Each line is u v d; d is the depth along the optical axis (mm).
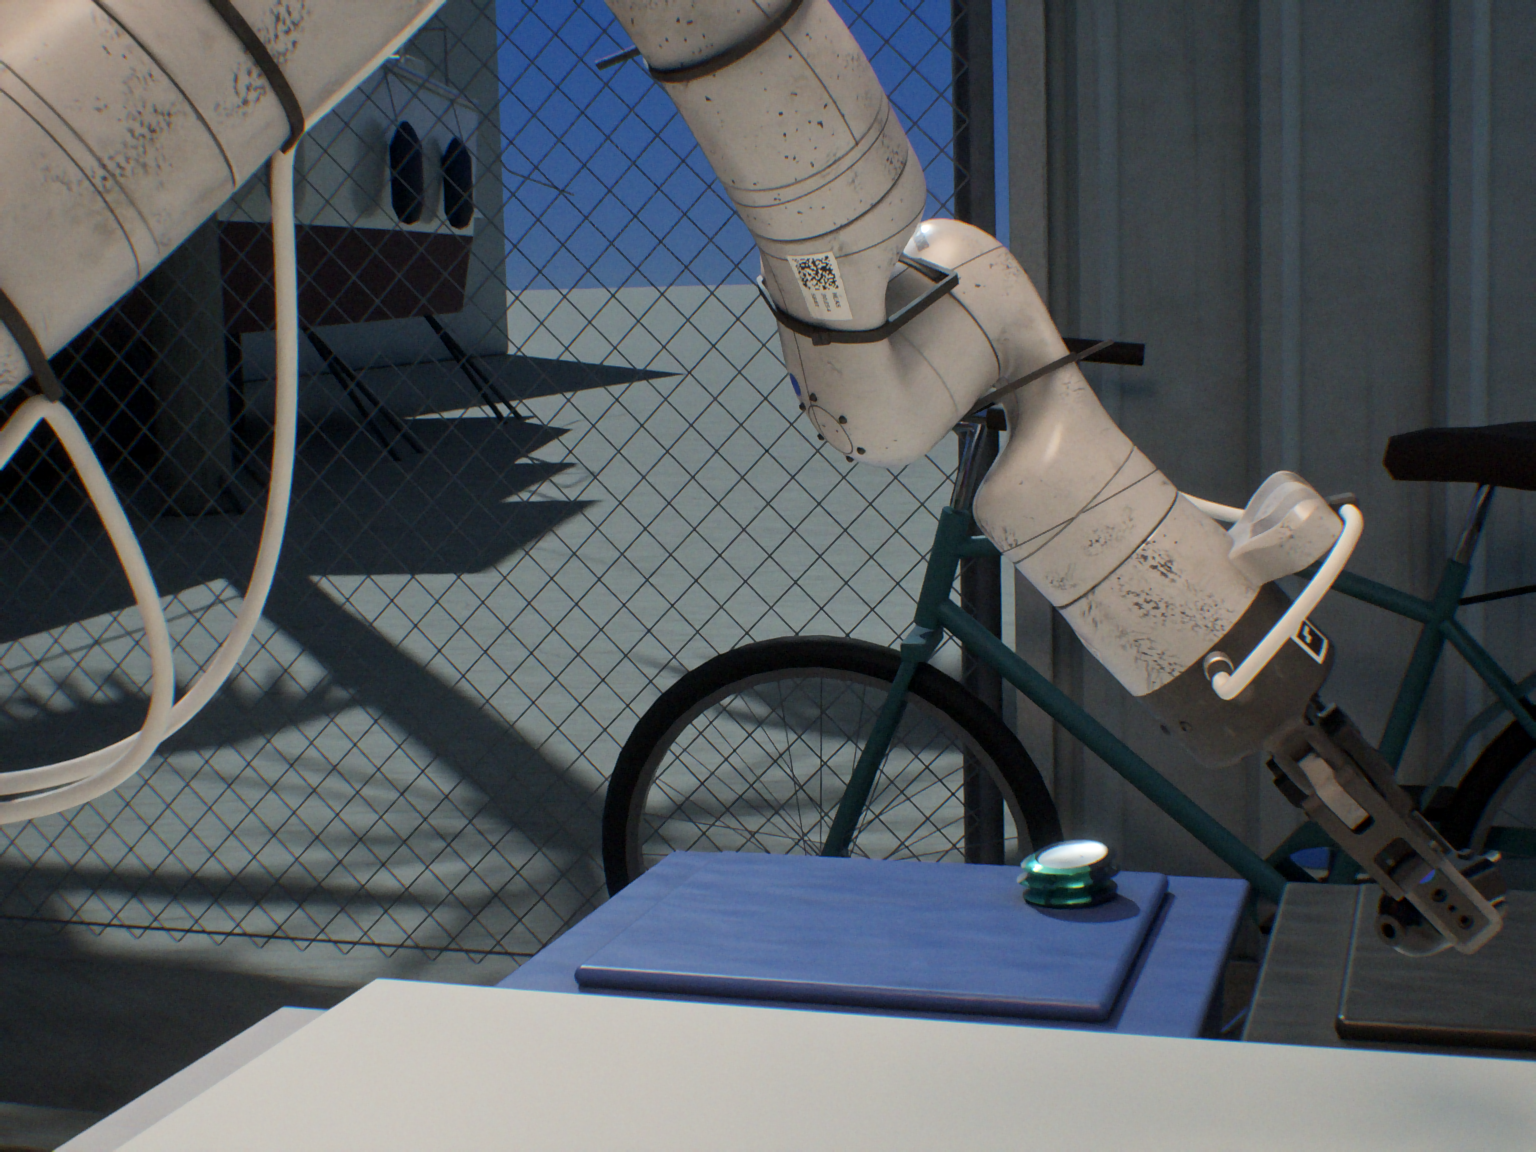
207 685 751
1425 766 3152
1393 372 3093
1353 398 3113
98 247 627
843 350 879
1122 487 907
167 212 639
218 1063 1138
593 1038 1154
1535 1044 1264
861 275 858
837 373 889
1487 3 2987
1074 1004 1341
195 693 749
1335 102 3067
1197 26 3106
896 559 8821
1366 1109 1027
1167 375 3183
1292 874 2917
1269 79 3063
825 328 876
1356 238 3083
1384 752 2781
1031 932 1479
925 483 11881
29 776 704
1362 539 3135
